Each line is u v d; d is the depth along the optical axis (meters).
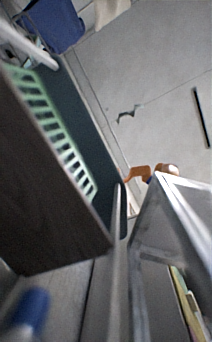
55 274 0.586
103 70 2.449
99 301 0.645
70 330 0.549
